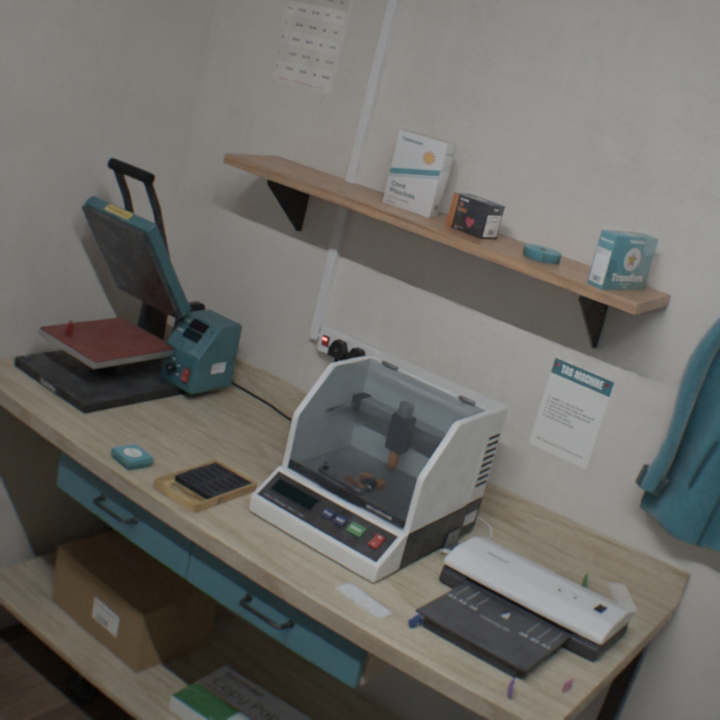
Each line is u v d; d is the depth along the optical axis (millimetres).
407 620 1770
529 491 2305
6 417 2568
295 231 2630
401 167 2307
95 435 2212
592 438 2214
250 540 1954
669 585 2106
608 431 2195
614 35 2143
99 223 2440
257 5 2668
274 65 2642
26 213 2435
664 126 2095
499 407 2138
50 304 2593
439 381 2210
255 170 2431
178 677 2411
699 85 2049
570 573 2137
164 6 2596
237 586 1944
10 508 2665
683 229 2085
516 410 2314
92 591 2447
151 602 2396
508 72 2283
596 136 2179
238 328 2598
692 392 1970
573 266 2144
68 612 2519
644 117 2118
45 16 2289
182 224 2850
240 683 2383
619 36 2137
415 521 1964
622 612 1858
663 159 2100
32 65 2306
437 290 2411
